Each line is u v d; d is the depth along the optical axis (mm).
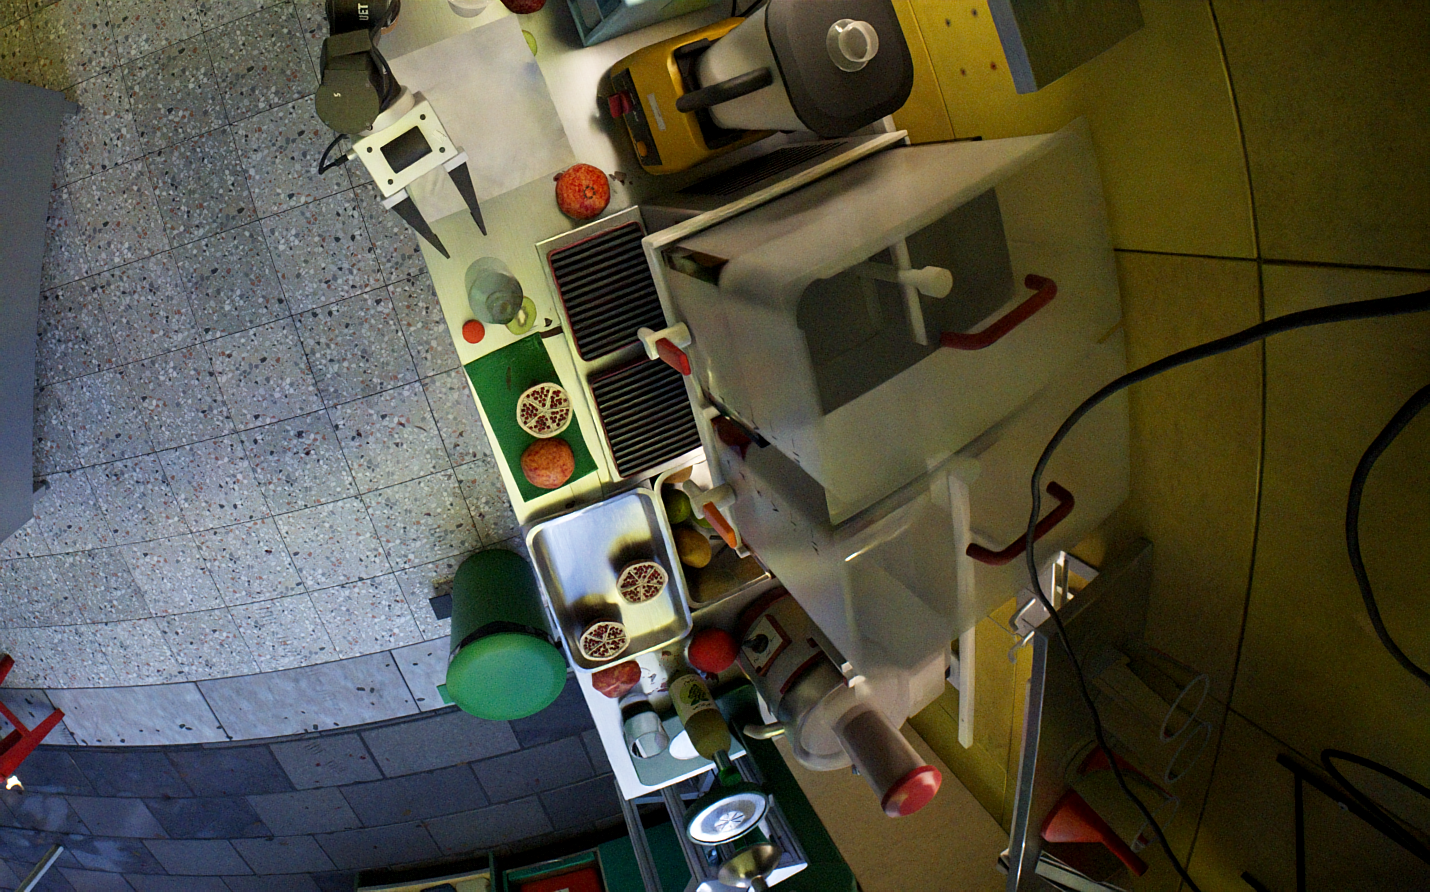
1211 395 275
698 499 578
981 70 509
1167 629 282
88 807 1593
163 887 1545
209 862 1571
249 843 1589
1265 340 228
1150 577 315
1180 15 278
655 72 774
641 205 887
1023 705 478
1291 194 206
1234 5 232
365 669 1682
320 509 1735
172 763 1633
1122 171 361
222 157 1828
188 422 1759
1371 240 148
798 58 500
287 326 1785
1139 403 354
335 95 544
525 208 918
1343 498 148
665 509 951
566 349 900
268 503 1737
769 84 537
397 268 1799
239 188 1820
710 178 865
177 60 1853
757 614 821
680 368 525
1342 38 158
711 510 550
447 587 1710
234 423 1759
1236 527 233
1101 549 388
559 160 923
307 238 1807
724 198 687
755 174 755
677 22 941
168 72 1850
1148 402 344
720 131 733
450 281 910
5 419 1471
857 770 560
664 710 838
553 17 942
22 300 1559
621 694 828
